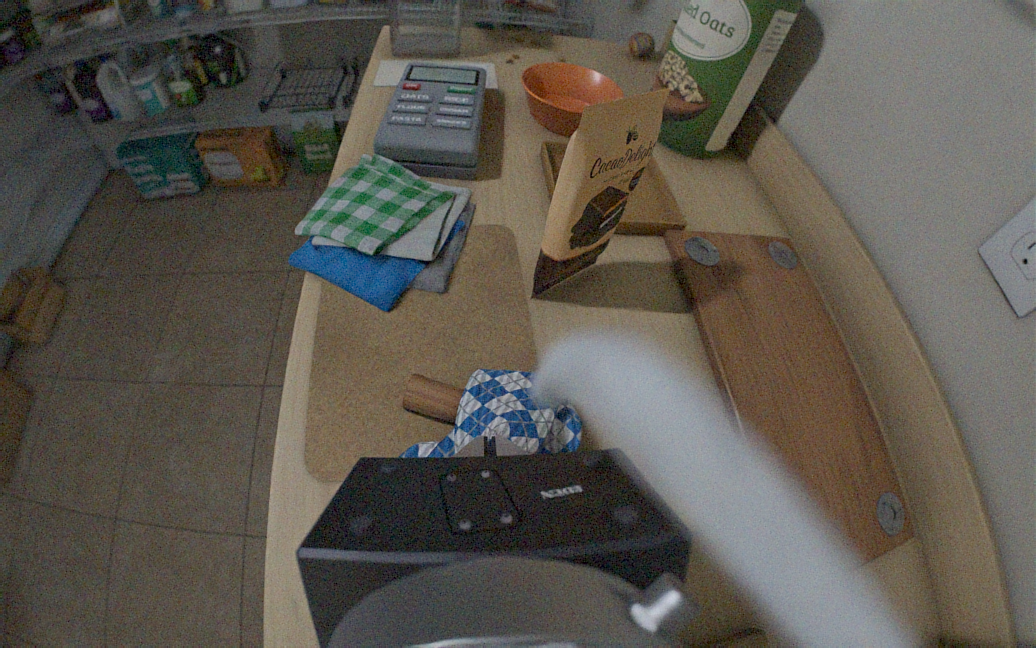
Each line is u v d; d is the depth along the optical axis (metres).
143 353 1.128
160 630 0.710
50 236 1.223
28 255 1.106
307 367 0.280
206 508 0.924
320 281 0.322
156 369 1.109
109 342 1.121
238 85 1.425
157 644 0.686
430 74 0.450
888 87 0.294
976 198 0.225
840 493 0.258
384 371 0.285
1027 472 0.172
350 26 1.320
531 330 0.319
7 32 0.681
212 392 1.108
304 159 1.617
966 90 0.215
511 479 0.122
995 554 0.177
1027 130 0.170
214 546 0.874
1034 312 0.180
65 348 1.069
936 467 0.248
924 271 0.283
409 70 0.452
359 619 0.059
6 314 0.957
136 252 1.339
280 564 0.206
